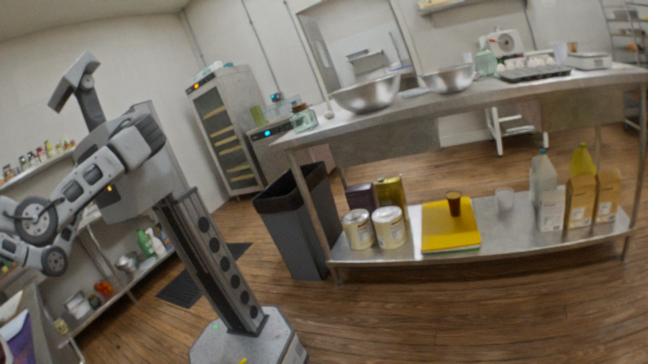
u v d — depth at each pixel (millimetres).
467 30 2097
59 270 628
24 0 1300
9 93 1725
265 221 1602
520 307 817
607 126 1378
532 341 649
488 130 2369
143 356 1463
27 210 357
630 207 666
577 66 536
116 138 517
